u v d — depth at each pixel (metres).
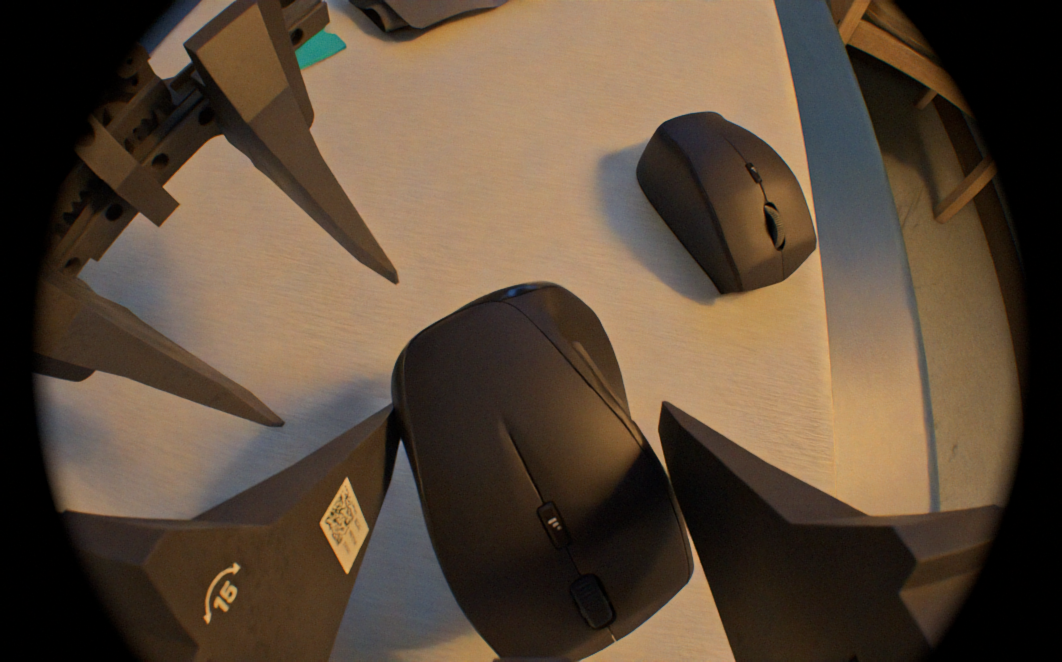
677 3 0.339
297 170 0.112
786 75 0.309
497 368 0.109
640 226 0.242
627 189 0.252
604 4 0.330
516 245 0.233
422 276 0.223
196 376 0.101
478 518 0.101
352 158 0.252
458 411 0.106
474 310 0.118
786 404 0.206
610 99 0.282
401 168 0.250
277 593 0.071
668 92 0.289
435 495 0.103
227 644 0.058
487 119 0.269
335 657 0.157
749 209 0.205
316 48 0.289
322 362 0.203
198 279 0.217
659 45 0.311
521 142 0.262
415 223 0.236
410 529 0.177
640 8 0.331
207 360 0.200
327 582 0.087
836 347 0.223
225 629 0.058
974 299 1.001
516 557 0.101
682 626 0.167
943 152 1.230
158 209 0.118
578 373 0.112
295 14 0.126
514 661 0.053
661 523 0.112
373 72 0.284
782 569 0.072
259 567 0.067
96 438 0.181
